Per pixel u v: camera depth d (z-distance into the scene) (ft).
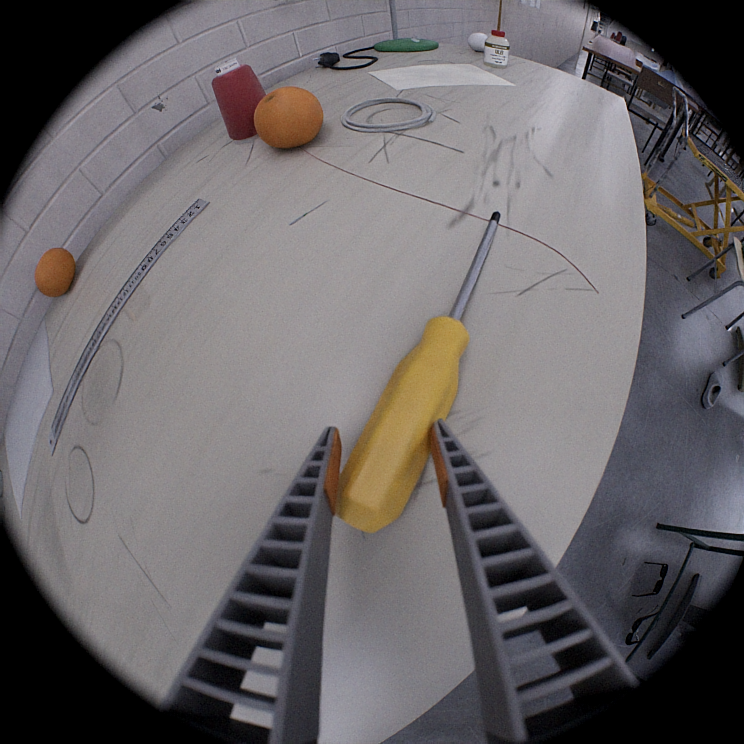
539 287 0.498
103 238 0.811
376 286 0.529
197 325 0.549
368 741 0.215
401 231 0.571
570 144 0.682
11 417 0.574
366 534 0.389
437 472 0.322
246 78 0.601
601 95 0.956
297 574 0.175
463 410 0.439
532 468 0.395
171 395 0.500
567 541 0.345
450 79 0.933
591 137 0.709
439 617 0.329
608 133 0.733
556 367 0.444
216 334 0.534
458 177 0.624
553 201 0.577
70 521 0.408
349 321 0.510
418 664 0.296
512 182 0.608
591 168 0.630
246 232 0.629
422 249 0.549
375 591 0.355
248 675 0.289
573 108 0.818
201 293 0.579
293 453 0.441
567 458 0.392
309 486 0.279
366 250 0.561
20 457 0.494
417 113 0.782
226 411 0.476
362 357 0.484
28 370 0.639
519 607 0.174
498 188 0.601
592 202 0.573
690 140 1.879
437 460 0.318
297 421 0.458
